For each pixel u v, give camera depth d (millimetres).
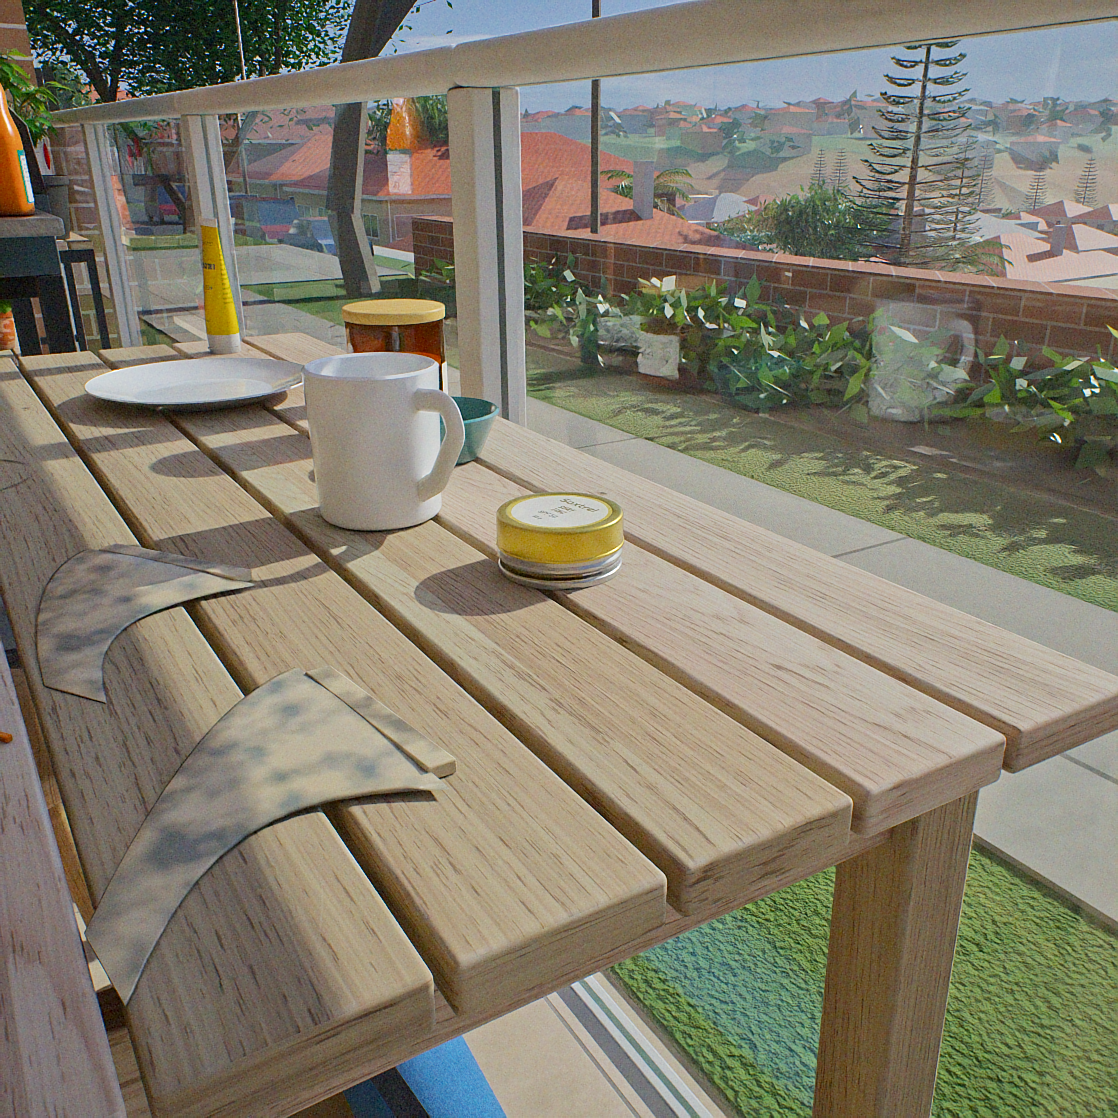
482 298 992
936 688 457
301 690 449
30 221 1495
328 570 590
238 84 1451
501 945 314
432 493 641
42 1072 274
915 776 396
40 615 532
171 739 424
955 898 517
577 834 362
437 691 458
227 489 732
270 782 388
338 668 479
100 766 406
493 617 529
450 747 415
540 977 325
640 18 697
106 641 504
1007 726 429
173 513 685
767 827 365
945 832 494
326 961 308
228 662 508
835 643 504
